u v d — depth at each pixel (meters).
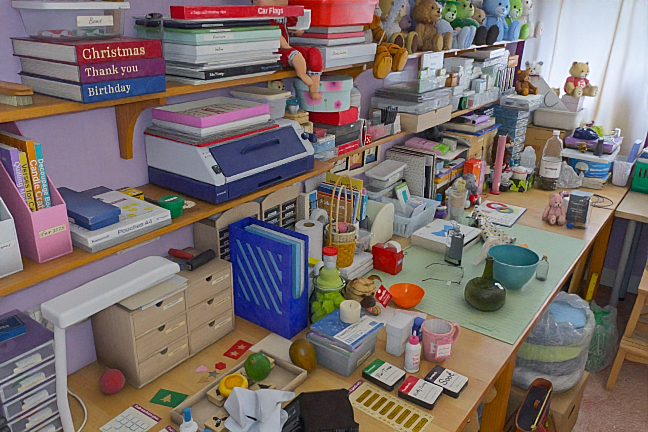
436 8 2.304
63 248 1.155
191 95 1.658
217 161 1.441
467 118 2.940
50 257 1.136
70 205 1.240
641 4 3.023
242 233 1.695
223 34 1.390
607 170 3.149
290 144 1.656
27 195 1.121
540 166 3.077
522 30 3.058
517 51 3.464
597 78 3.275
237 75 1.462
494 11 2.898
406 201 2.519
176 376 1.533
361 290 1.787
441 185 2.743
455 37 2.409
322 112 1.960
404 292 1.956
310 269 1.874
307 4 1.693
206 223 1.738
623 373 2.785
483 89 2.904
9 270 1.073
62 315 0.987
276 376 1.534
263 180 1.559
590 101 3.335
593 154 3.055
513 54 3.578
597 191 3.084
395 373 1.531
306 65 1.689
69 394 1.457
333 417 1.284
